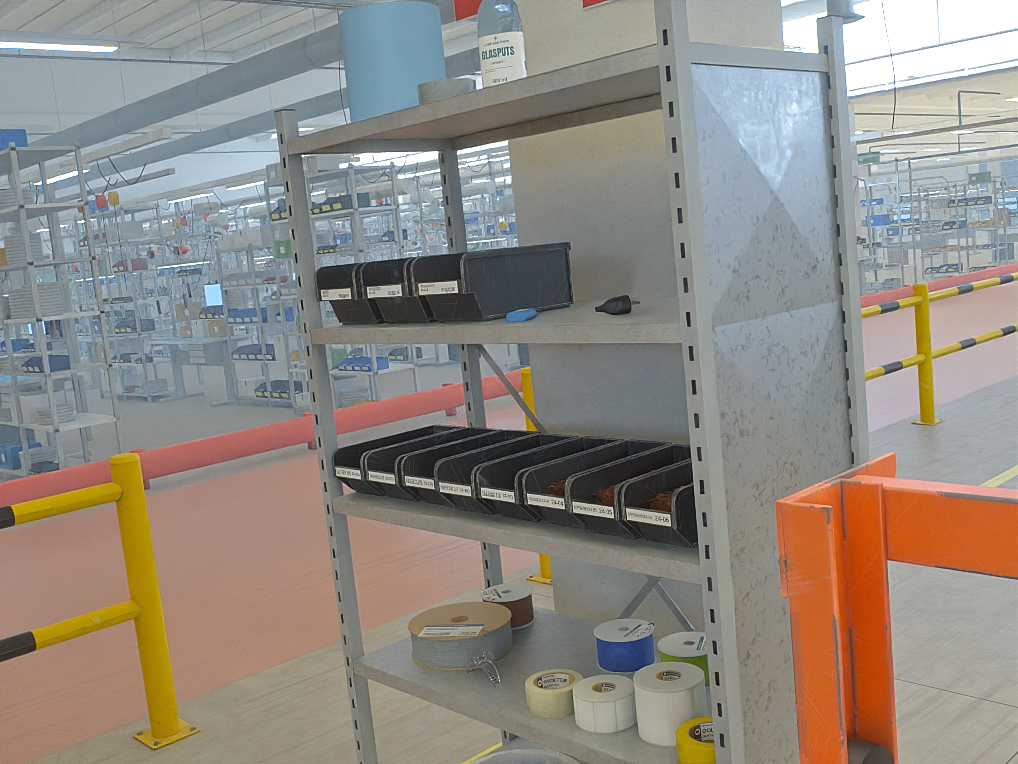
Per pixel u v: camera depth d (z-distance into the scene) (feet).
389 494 7.478
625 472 6.293
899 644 14.748
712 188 5.215
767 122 5.513
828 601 3.419
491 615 7.795
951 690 13.200
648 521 5.598
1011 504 3.307
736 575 5.438
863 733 3.790
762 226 5.484
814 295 5.885
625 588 8.242
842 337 6.104
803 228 5.759
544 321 6.076
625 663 7.079
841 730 3.463
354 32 7.114
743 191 5.371
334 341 7.323
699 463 5.213
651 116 7.339
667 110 5.011
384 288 6.946
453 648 7.438
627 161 7.553
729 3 7.631
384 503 7.346
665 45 4.959
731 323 5.362
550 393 8.488
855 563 3.704
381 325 7.179
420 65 7.125
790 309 5.728
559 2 7.766
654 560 5.536
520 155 8.302
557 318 6.201
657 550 5.642
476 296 6.473
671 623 7.958
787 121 5.641
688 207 5.022
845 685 3.752
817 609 3.454
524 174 8.304
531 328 5.914
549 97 6.515
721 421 5.316
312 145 7.138
